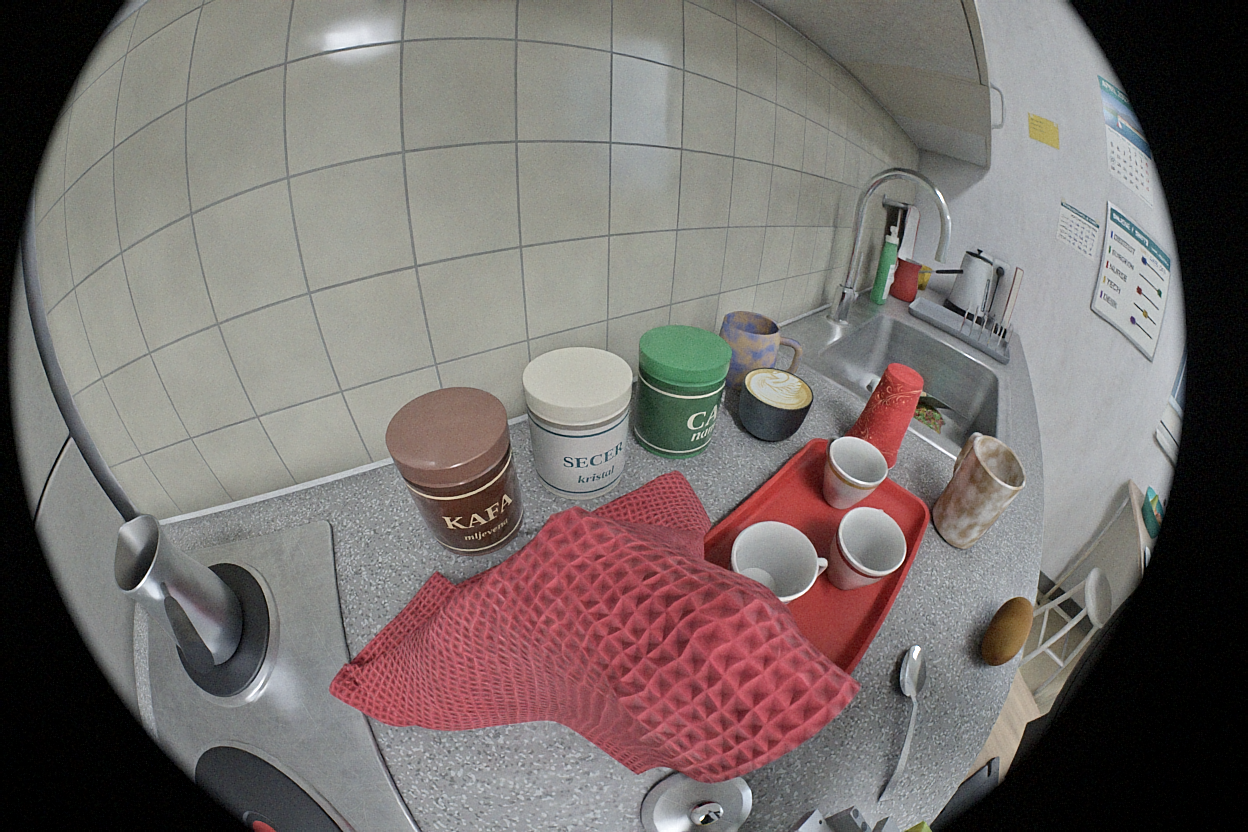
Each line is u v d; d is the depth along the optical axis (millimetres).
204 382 198
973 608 143
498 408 260
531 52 247
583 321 410
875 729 96
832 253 688
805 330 643
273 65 136
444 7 188
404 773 91
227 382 215
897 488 278
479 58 229
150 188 104
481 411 256
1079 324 431
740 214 473
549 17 235
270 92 147
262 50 122
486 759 116
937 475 298
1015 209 609
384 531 269
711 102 364
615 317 432
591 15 250
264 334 227
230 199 166
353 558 238
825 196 584
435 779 93
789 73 404
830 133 518
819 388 474
